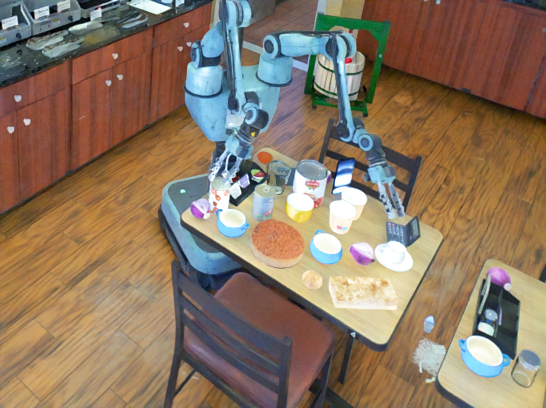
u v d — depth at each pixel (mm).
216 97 2448
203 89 2393
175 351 1945
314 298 1789
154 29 3474
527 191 3568
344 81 2226
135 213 3130
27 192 3024
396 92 4604
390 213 2061
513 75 4274
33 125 2908
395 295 1762
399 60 4781
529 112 4276
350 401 2276
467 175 3669
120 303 2604
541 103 4210
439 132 4108
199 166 3544
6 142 2799
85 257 2830
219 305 1649
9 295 2605
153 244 2936
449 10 4427
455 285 2846
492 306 1799
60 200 3184
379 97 4508
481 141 4042
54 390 2232
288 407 1747
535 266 3003
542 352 1681
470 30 4372
